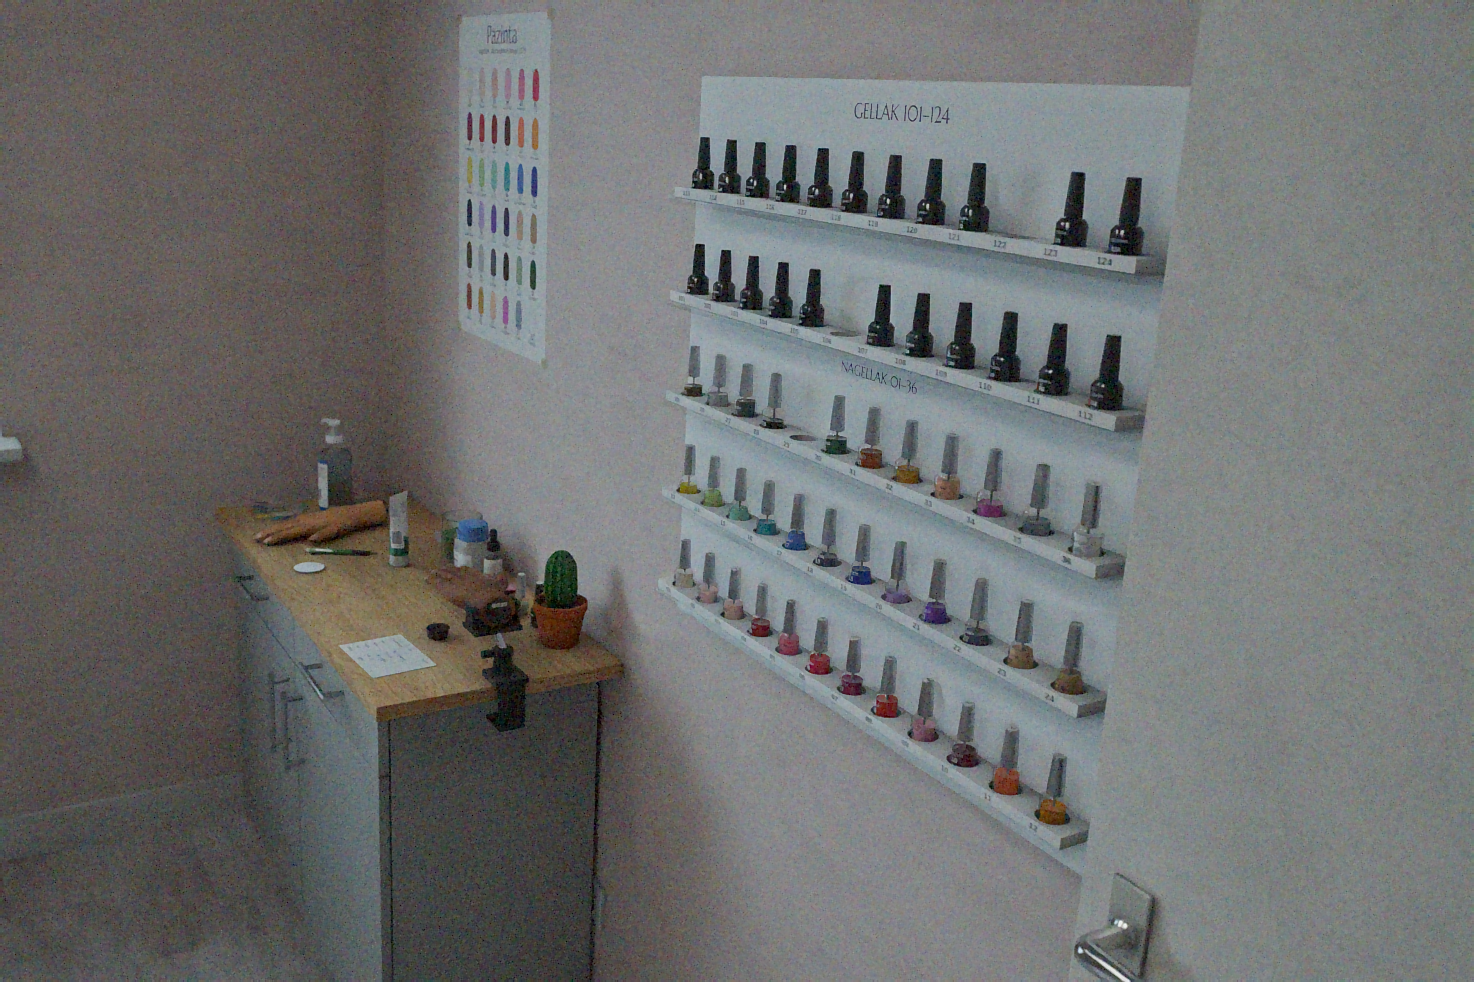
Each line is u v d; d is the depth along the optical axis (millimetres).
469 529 2559
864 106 1570
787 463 1776
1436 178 858
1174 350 1044
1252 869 1028
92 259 2809
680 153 1956
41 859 3029
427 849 2237
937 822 1600
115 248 2826
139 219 2836
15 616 2905
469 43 2578
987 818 1524
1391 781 923
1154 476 1072
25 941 2742
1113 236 1219
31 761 2998
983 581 1427
